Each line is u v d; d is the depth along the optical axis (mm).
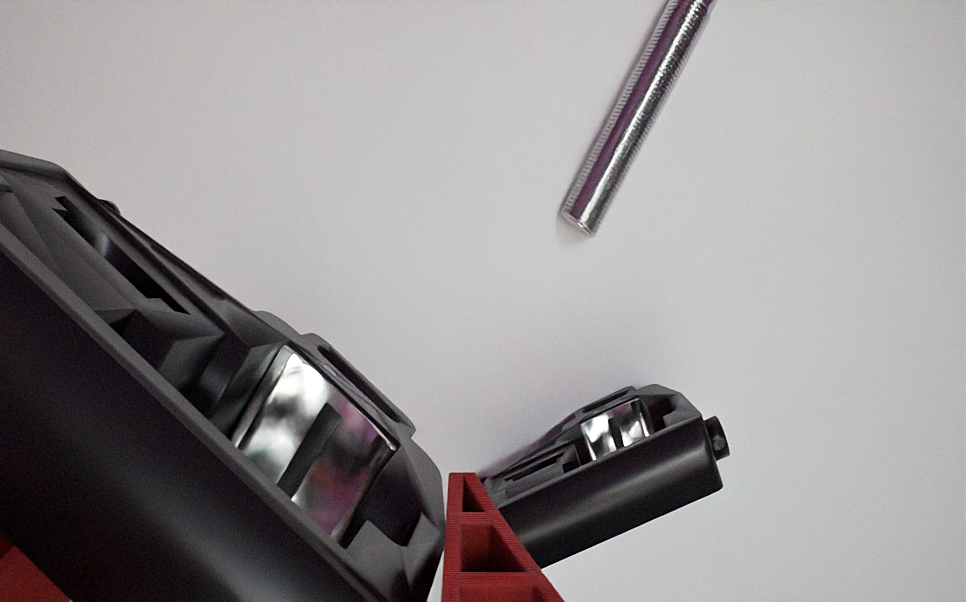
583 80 327
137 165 324
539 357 334
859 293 336
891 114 332
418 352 333
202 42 322
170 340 103
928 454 342
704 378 337
